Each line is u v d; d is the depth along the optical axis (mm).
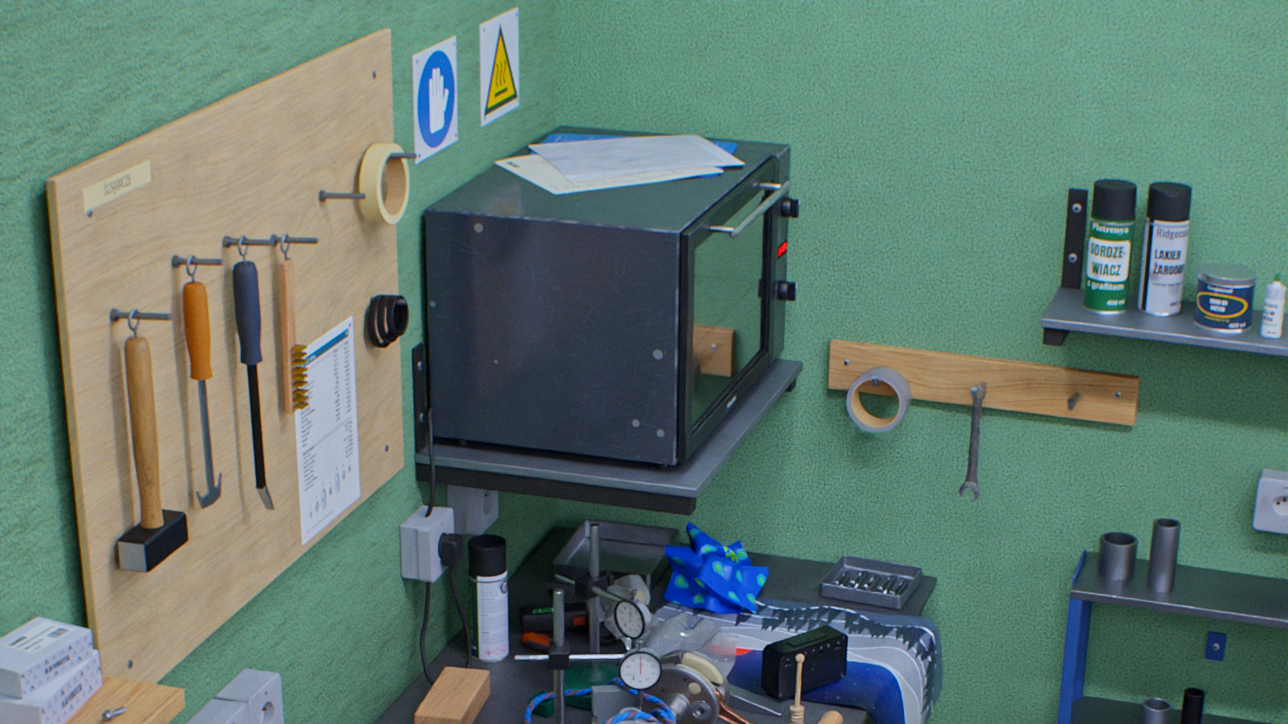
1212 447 3642
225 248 2647
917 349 3714
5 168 2233
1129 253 3438
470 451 3385
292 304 2792
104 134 2403
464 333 3302
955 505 3818
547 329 3261
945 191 3588
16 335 2305
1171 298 3460
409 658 3481
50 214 2291
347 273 2982
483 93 3401
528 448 3399
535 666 3550
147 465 2484
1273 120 3388
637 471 3322
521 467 3332
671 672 3257
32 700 2239
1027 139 3513
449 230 3238
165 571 2633
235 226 2662
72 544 2480
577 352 3264
